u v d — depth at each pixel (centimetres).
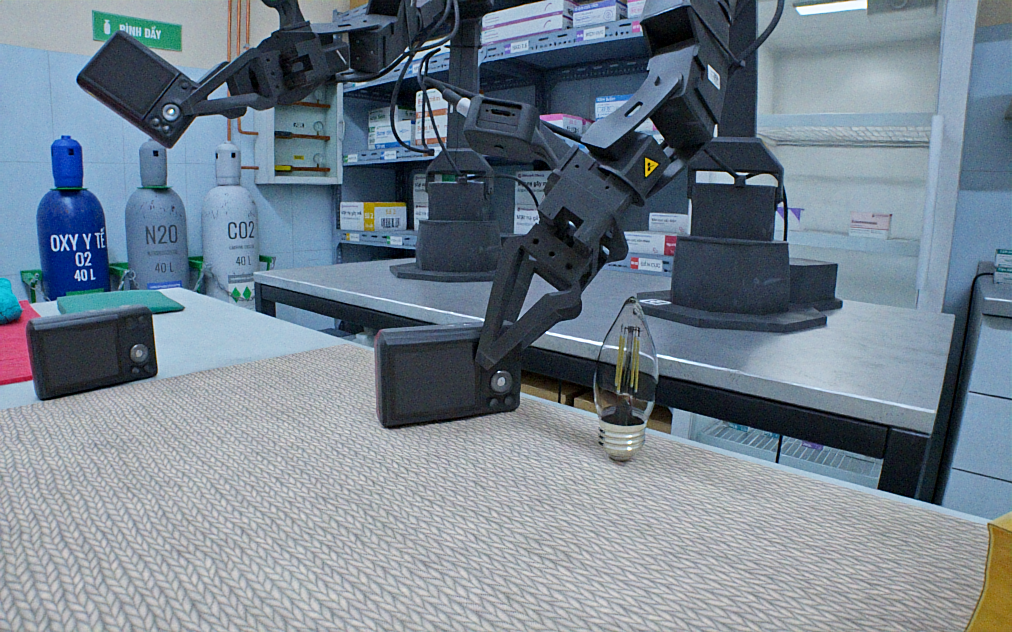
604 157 38.3
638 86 213.2
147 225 195.6
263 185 253.1
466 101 39.4
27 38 175.7
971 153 144.7
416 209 269.6
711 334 52.0
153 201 195.9
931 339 51.2
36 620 17.0
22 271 182.9
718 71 38.4
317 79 47.5
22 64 175.9
